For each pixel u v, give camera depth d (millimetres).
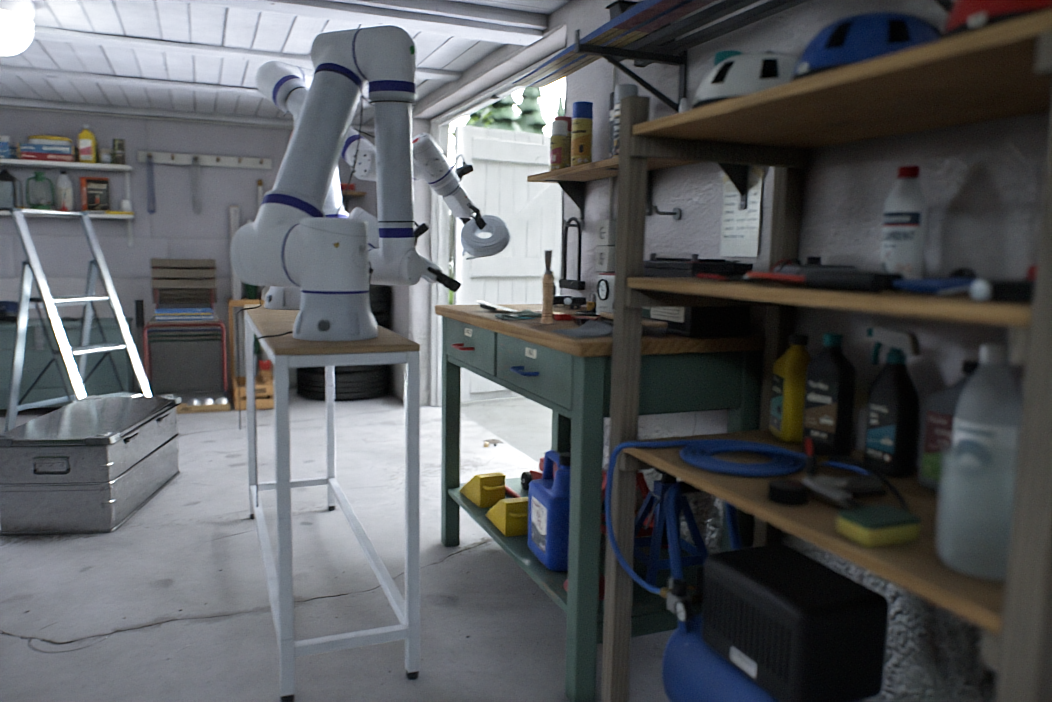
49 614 2212
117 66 3997
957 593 931
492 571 2564
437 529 2939
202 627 2153
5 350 4612
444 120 4879
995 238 1337
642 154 1568
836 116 1315
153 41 3440
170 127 5309
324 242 1828
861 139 1567
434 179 2616
